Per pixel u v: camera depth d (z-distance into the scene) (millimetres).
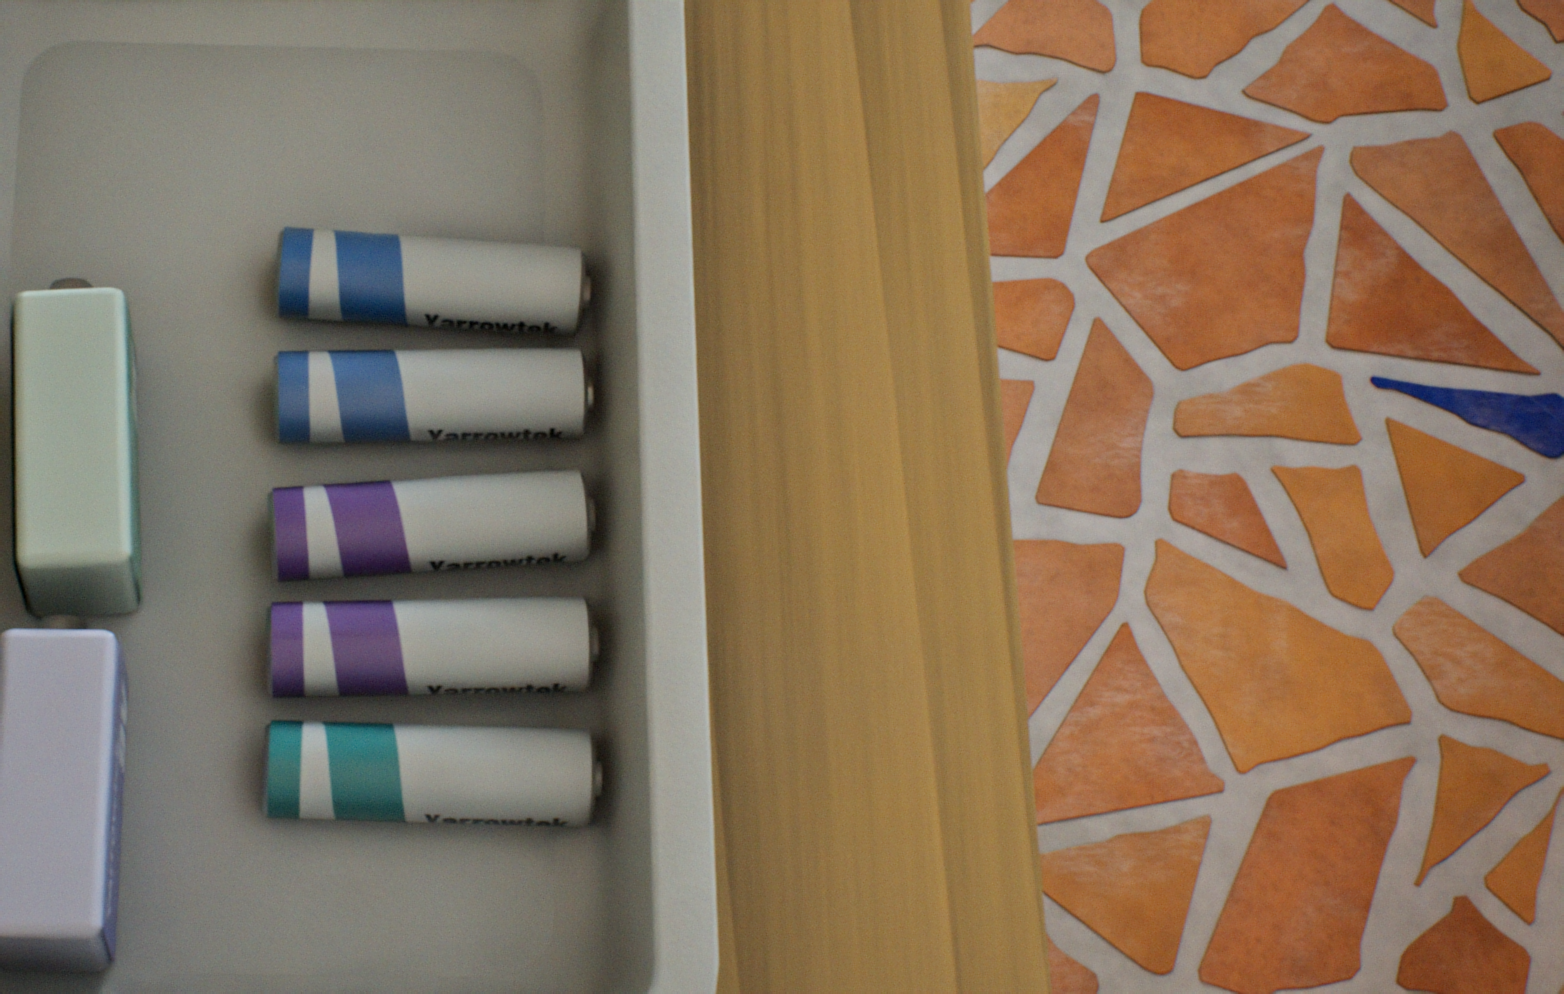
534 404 441
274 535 430
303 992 415
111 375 425
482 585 442
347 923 421
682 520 420
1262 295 2103
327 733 419
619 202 449
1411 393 2077
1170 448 2054
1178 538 2027
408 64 477
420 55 478
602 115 463
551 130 473
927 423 460
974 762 438
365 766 416
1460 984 1910
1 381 452
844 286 469
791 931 427
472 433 443
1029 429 2055
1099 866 1931
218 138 471
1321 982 1907
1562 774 1971
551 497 433
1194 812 1950
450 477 438
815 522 453
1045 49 2177
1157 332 2088
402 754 417
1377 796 1958
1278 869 1935
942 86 485
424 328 459
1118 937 1912
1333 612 2010
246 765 429
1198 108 2162
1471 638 2006
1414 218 2133
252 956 418
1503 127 2168
